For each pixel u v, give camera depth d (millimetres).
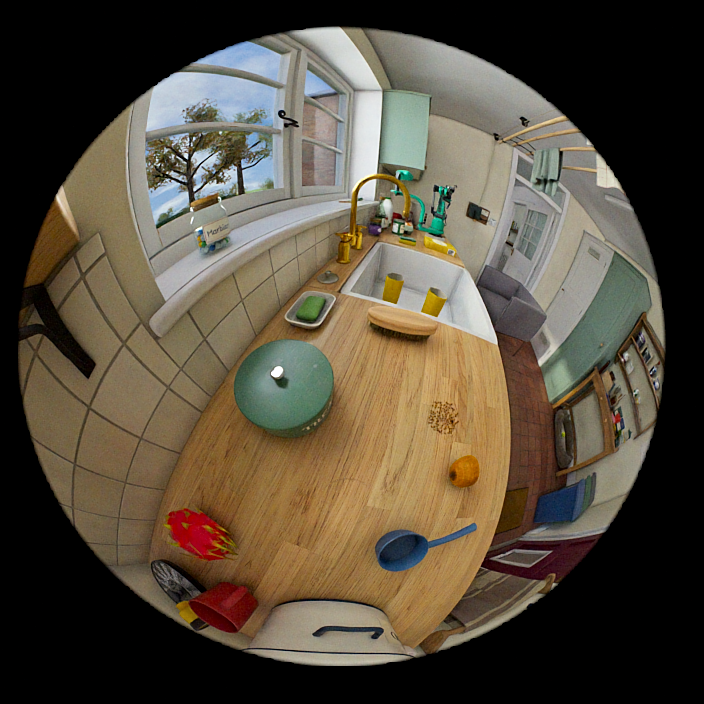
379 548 119
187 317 191
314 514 173
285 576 84
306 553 124
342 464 228
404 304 884
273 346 278
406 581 73
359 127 483
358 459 234
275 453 232
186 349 202
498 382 316
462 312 706
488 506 145
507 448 213
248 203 373
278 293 406
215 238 215
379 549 116
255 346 362
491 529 106
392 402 296
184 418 208
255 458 222
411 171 804
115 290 68
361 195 922
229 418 258
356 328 405
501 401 284
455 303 819
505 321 1225
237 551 101
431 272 851
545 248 902
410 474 215
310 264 502
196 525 86
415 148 535
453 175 963
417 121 341
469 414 274
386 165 774
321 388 236
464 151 653
